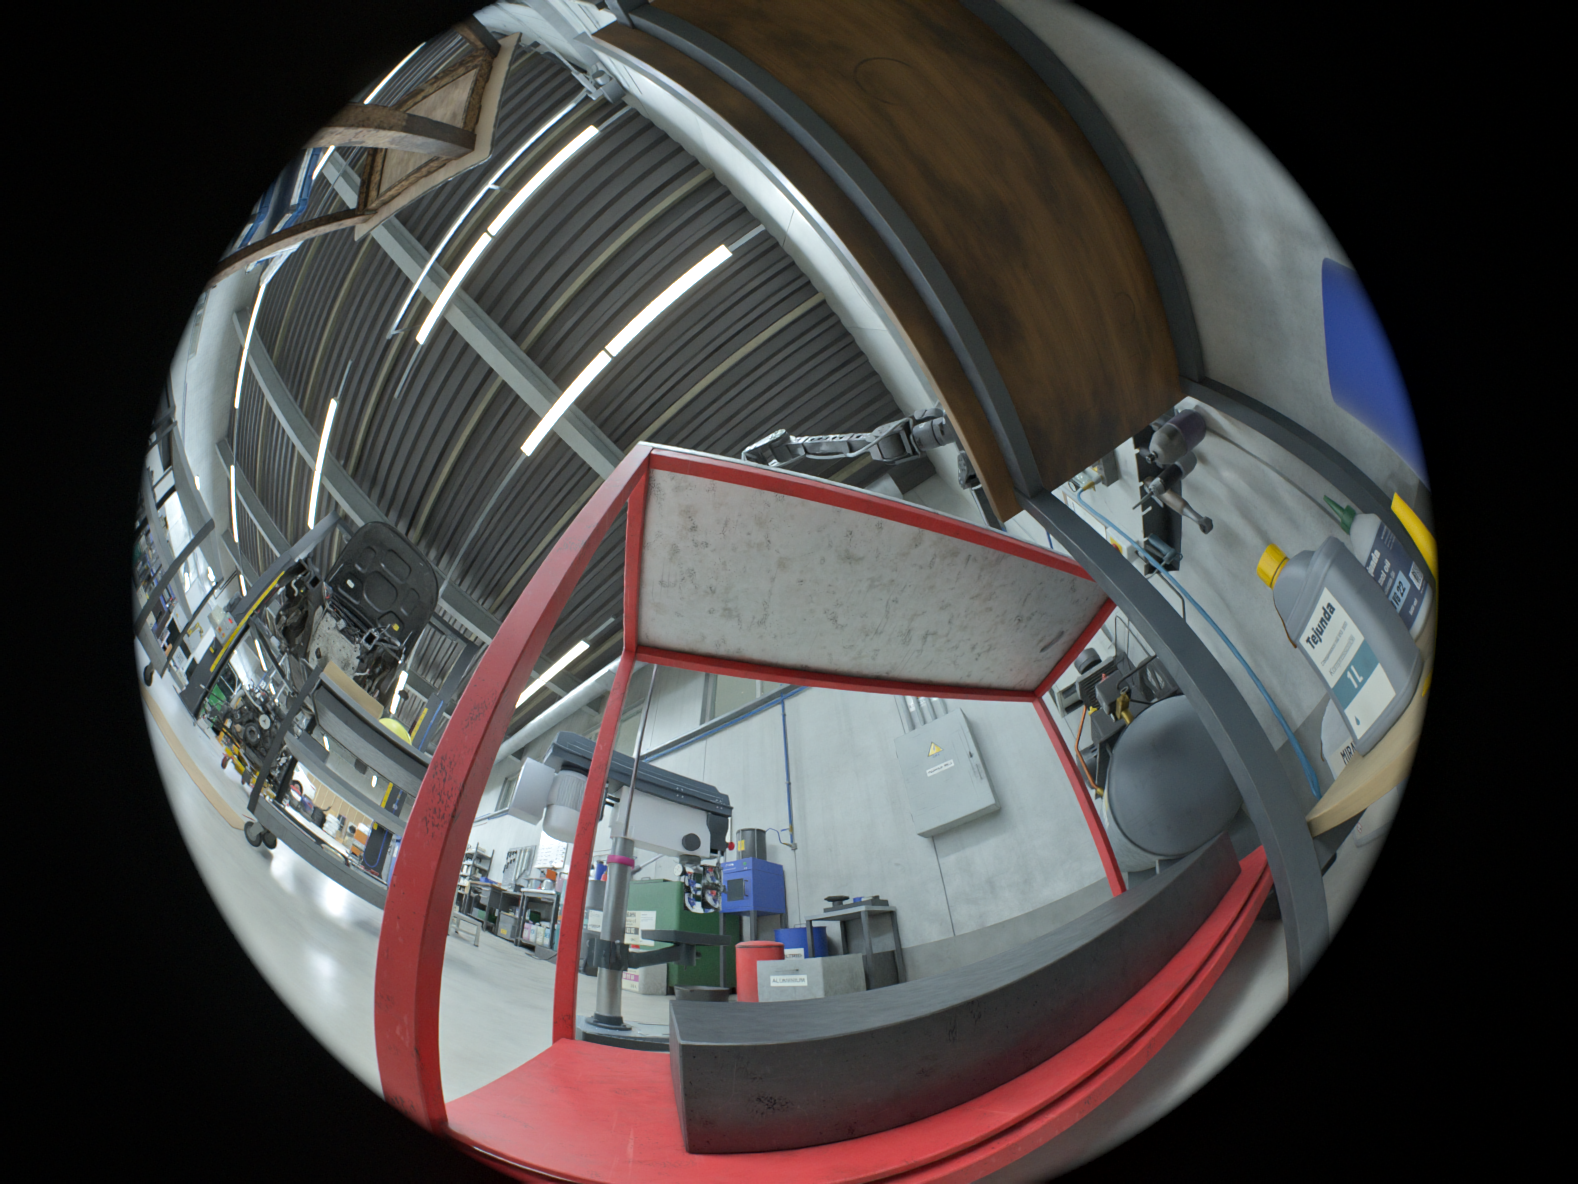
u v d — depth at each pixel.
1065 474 0.575
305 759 0.635
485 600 5.790
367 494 4.204
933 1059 0.121
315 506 3.449
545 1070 0.111
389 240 1.721
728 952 2.236
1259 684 0.382
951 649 0.899
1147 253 0.303
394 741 1.024
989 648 0.910
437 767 0.152
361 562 3.173
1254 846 0.356
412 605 3.697
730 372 4.125
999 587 0.792
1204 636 0.798
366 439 3.729
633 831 1.072
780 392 4.289
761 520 0.672
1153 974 0.136
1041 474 0.576
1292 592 0.145
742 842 2.784
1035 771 2.127
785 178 0.317
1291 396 0.196
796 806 3.141
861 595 0.782
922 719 2.927
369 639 2.648
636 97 1.497
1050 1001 0.148
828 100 0.232
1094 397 0.487
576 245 2.962
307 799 6.545
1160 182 0.169
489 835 6.715
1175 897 0.213
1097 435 0.528
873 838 2.539
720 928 2.227
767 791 3.438
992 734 2.513
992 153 0.263
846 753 3.217
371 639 2.652
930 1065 0.116
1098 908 0.411
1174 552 0.751
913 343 0.456
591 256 3.085
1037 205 0.306
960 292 0.408
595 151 2.209
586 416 4.062
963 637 0.877
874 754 3.043
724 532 0.682
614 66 0.874
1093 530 0.435
